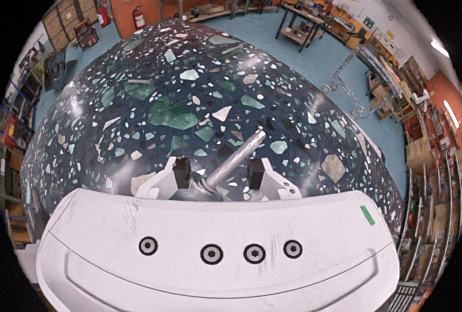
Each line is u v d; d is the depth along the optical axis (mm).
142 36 440
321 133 380
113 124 300
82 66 1367
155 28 470
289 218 57
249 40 1879
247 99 374
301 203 64
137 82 340
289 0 3037
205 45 438
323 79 1844
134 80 337
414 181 1392
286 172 326
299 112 389
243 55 440
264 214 59
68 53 1522
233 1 1712
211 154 314
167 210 56
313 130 377
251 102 372
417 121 1838
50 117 257
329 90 1649
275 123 362
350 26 2387
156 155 295
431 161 1006
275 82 414
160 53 401
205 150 315
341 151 374
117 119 305
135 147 293
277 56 1820
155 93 343
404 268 634
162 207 57
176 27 479
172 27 478
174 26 482
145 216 52
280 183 86
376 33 1829
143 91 341
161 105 334
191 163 302
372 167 384
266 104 378
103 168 264
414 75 1579
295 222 56
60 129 259
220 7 1798
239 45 445
